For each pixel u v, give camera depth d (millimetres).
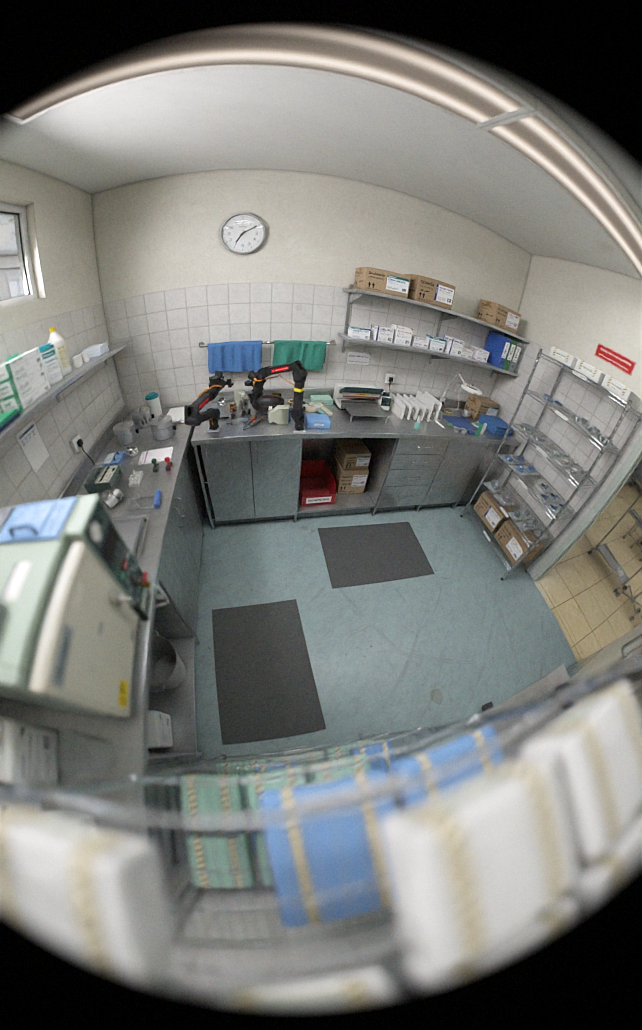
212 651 1612
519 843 77
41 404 740
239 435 1712
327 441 2554
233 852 385
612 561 2006
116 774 479
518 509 2011
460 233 1200
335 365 2035
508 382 2064
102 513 625
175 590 1274
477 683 1445
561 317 1247
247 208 1078
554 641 1581
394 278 1356
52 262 711
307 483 2613
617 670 178
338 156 684
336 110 309
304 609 1863
